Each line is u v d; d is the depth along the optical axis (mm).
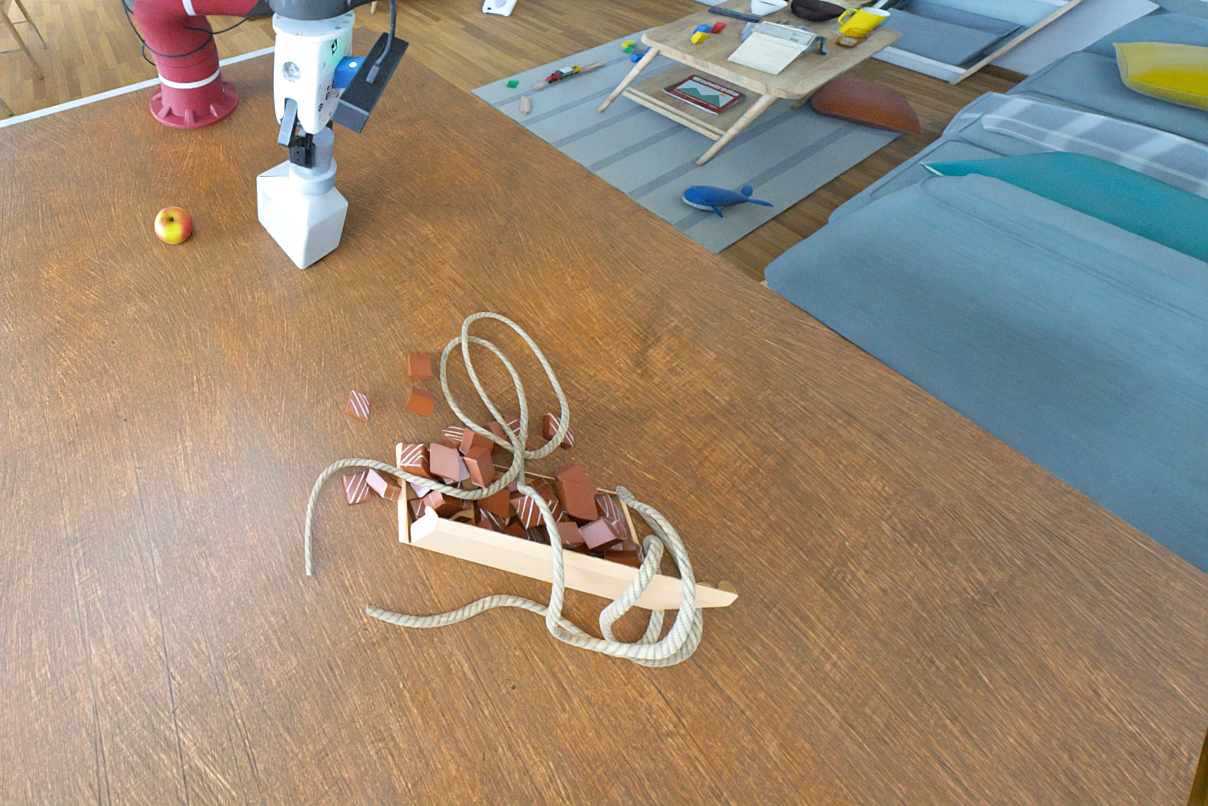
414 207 679
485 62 2389
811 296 1098
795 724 309
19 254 636
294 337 530
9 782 301
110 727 318
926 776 292
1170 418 727
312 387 487
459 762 302
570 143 1858
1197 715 307
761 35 1473
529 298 559
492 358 505
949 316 905
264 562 381
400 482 409
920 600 352
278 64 351
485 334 526
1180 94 1233
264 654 341
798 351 500
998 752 298
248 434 455
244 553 386
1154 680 319
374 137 810
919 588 357
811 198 1600
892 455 424
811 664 329
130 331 543
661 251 606
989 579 360
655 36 1718
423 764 302
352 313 551
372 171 742
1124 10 1837
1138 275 726
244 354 517
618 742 306
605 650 306
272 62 1028
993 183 856
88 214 689
